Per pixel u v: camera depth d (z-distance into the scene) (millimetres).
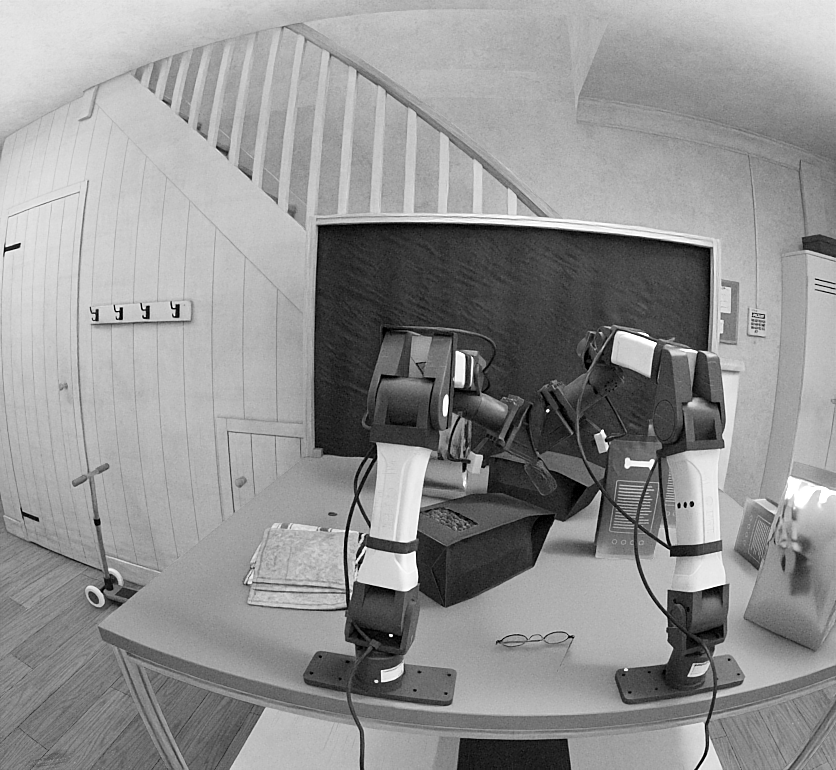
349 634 568
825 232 2182
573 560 948
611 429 1538
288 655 624
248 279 1790
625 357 753
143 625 625
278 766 963
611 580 857
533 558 932
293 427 1845
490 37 2316
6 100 1412
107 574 1884
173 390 1902
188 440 1929
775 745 1009
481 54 2344
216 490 1948
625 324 1477
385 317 1559
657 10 1240
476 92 2392
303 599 767
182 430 1925
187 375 1883
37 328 1957
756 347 2418
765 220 2286
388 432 594
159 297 1848
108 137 1765
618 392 1516
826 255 1991
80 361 1952
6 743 762
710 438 588
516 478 1227
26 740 841
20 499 2166
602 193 2408
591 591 822
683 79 1752
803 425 2161
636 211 2399
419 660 637
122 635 585
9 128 1751
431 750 1082
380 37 2385
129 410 1949
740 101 1781
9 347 2008
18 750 769
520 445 925
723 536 1002
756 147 2182
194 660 572
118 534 2076
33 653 1318
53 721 1009
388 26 2366
